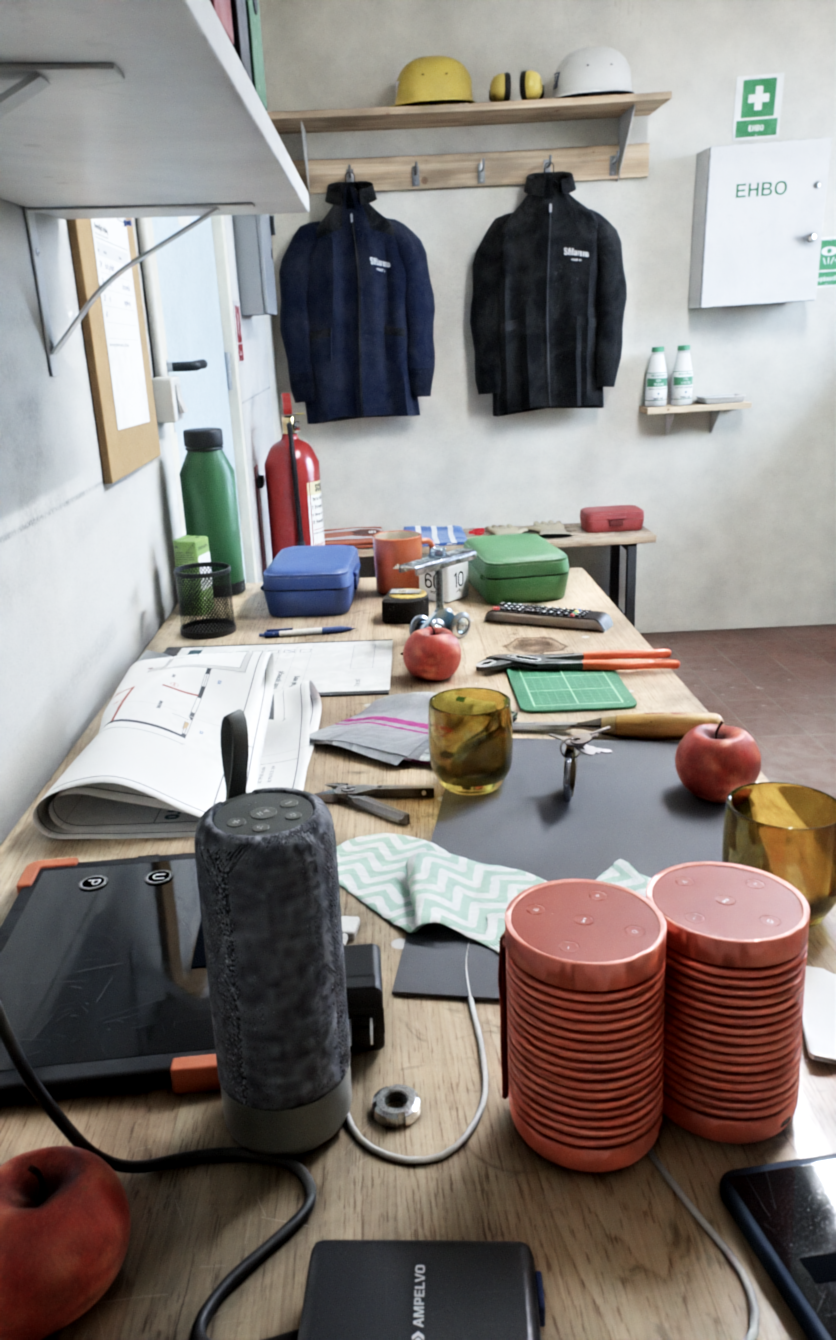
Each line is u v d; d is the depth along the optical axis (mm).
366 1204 541
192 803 941
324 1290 464
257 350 3219
